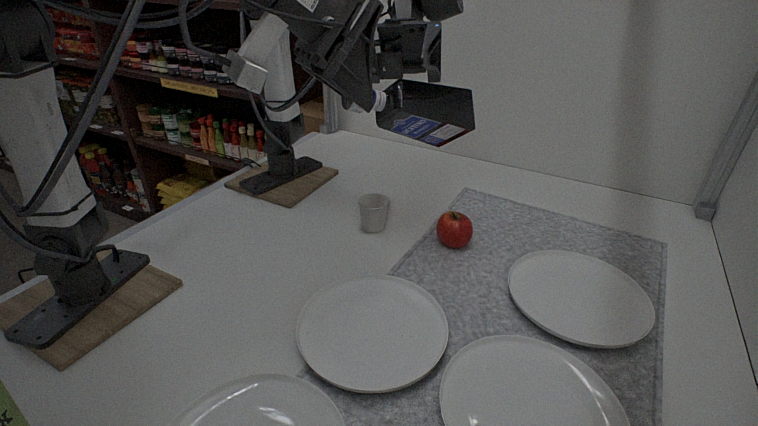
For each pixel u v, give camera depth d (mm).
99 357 552
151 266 693
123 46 358
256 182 932
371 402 500
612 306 635
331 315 608
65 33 1934
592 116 937
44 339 547
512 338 561
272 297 654
